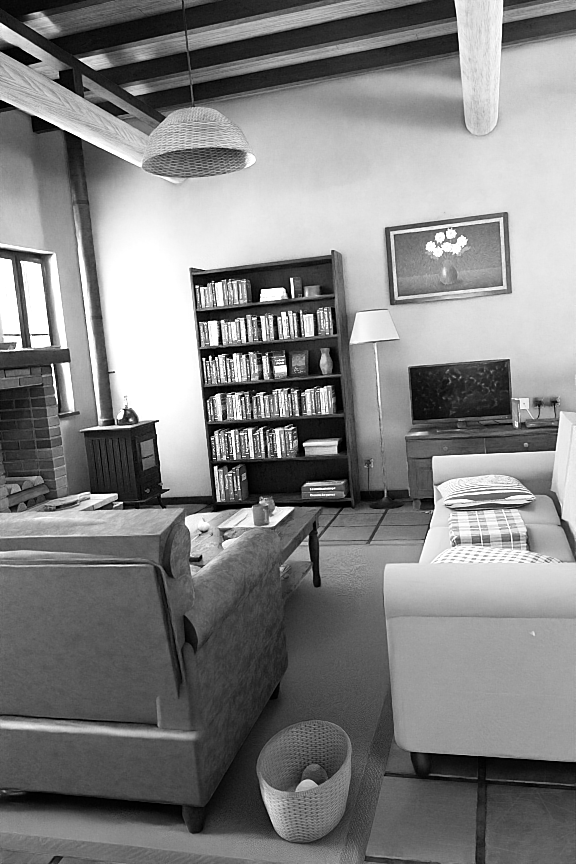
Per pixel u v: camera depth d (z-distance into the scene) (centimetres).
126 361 630.0
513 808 196.1
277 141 570.7
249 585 230.4
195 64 476.9
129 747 194.7
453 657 202.8
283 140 569.4
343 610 349.8
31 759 203.7
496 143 529.7
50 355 460.4
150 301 616.7
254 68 516.4
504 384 527.1
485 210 537.8
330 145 560.6
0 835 203.0
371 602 357.1
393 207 554.6
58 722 202.2
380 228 559.2
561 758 198.6
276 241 581.6
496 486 344.2
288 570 373.3
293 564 382.8
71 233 620.5
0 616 198.0
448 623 201.9
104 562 185.5
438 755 223.8
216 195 589.3
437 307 556.0
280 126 568.5
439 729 206.5
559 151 519.6
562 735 197.6
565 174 520.6
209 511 596.9
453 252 546.7
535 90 518.3
